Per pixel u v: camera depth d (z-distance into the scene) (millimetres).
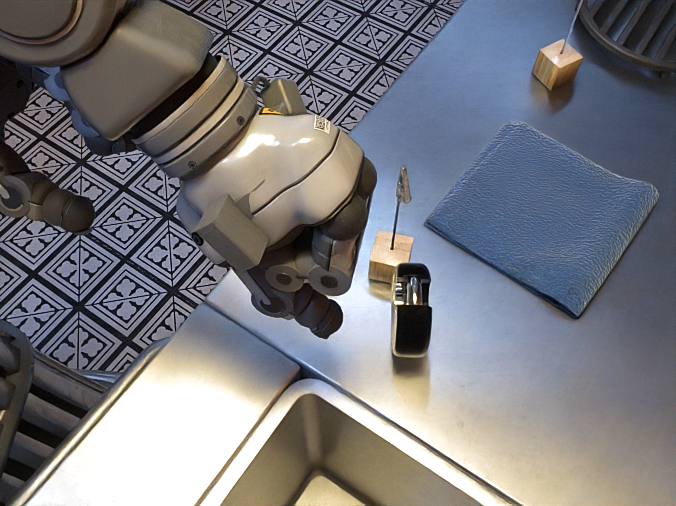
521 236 538
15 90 392
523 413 466
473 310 509
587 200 557
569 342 495
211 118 284
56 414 874
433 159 588
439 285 520
